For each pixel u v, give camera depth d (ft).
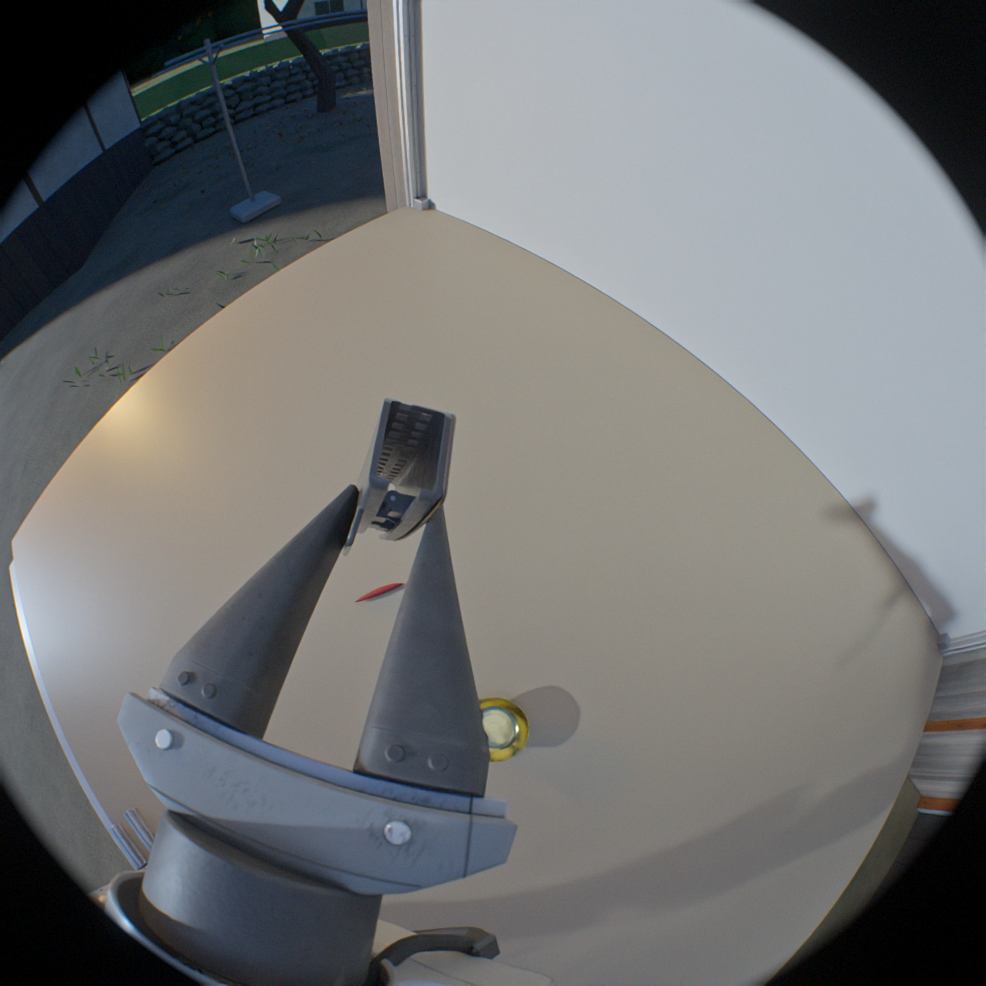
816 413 1.600
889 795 0.966
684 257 1.619
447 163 2.107
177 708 0.262
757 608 1.470
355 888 0.164
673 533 1.598
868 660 1.340
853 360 1.235
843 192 0.755
